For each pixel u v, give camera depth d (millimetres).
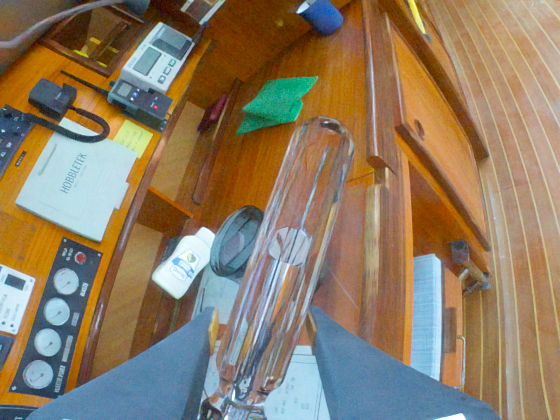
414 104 608
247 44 901
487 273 907
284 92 720
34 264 464
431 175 599
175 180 1030
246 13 801
